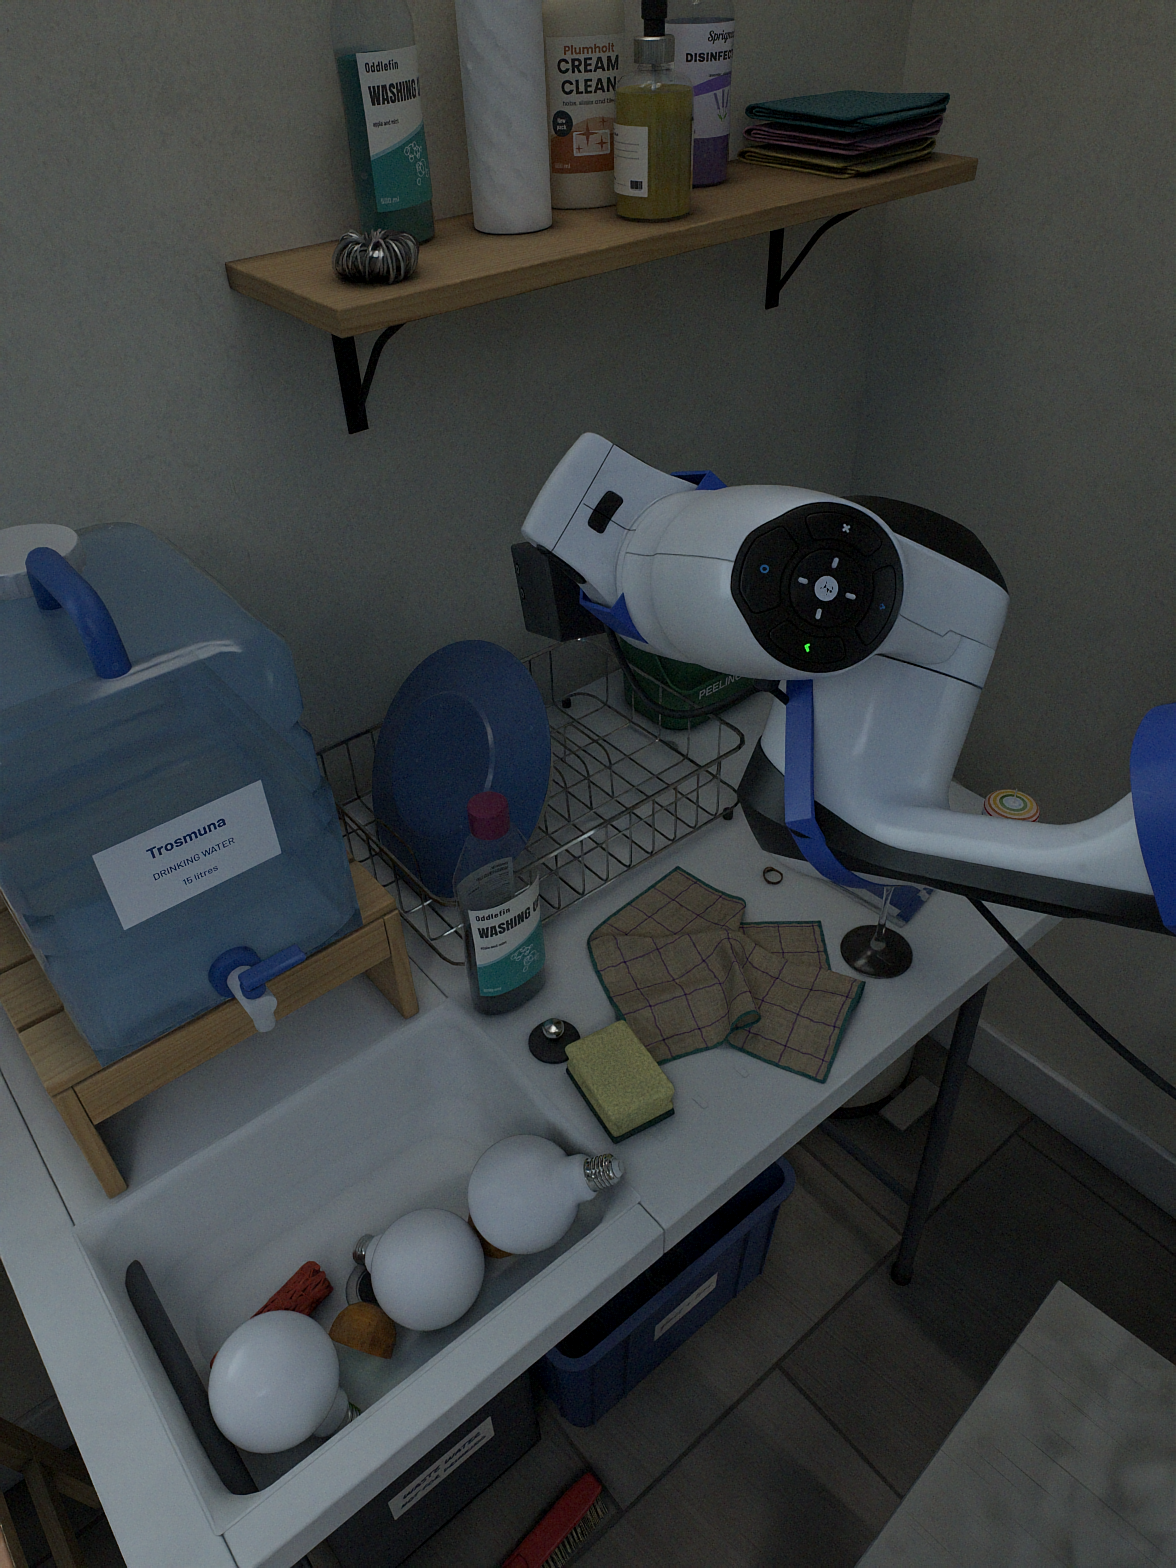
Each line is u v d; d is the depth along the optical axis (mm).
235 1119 946
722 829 1221
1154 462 1296
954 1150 1882
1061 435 1372
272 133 913
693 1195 878
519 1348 790
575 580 576
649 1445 1538
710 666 507
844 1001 1006
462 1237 897
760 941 1087
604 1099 905
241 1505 720
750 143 1236
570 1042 990
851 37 1255
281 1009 910
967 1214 1791
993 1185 1829
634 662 1349
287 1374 780
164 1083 866
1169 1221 1772
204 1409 810
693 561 467
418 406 1126
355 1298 942
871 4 1250
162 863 746
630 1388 1582
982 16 1234
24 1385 1457
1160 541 1331
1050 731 1575
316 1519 712
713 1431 1550
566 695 1437
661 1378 1607
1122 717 1474
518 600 1345
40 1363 1457
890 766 505
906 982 1043
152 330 927
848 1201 1816
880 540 447
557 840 1215
